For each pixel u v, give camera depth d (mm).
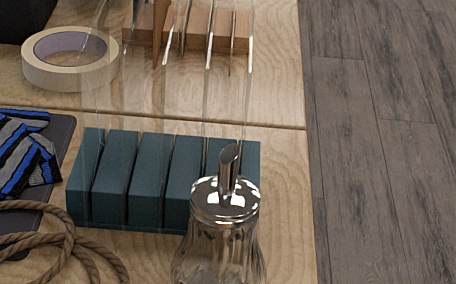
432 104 2475
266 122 781
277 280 600
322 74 2586
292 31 951
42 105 781
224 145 675
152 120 770
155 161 649
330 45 2761
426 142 2294
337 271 1824
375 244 1910
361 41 2802
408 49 2775
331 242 1906
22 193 660
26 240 599
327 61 2662
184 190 620
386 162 2198
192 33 883
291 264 616
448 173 2174
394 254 1885
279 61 887
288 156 736
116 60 826
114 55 824
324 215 1988
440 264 1867
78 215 627
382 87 2542
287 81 851
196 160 654
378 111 2418
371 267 1842
